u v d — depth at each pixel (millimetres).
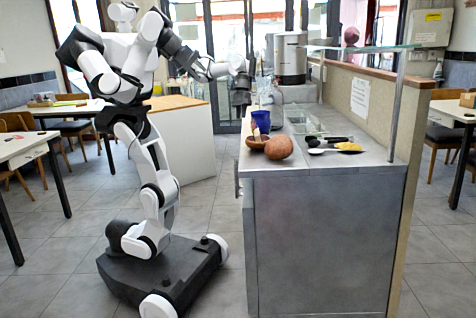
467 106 2412
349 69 1654
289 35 2115
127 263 1731
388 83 1207
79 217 2571
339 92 1878
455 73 3995
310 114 1850
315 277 1249
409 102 1053
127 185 3127
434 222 2254
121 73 1048
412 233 2143
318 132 1482
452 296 1615
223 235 2229
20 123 2939
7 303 1718
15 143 2088
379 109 1302
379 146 1262
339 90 1877
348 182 1102
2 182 3277
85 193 2999
